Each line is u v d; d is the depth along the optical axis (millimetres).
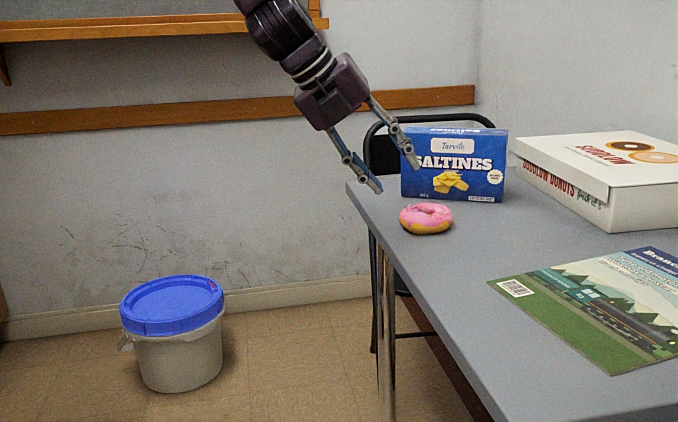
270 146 1936
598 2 1296
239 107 1854
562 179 973
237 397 1651
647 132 1181
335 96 726
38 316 1977
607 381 521
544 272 728
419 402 1604
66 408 1629
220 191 1956
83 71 1738
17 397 1683
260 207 2006
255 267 2083
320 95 742
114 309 2020
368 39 1874
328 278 2160
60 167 1824
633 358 547
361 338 1927
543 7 1525
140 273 2004
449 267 761
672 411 496
